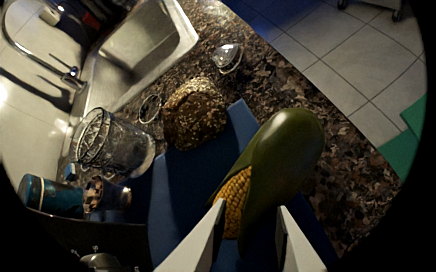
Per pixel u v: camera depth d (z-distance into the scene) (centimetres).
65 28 89.2
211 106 25.5
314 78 116.4
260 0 187.1
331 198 15.8
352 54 109.8
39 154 46.1
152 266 18.8
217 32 38.6
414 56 86.8
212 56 33.0
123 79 83.0
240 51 31.5
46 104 57.3
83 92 64.5
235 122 25.2
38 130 49.9
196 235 8.4
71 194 32.9
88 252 14.6
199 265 6.8
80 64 84.0
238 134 24.1
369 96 93.4
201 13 46.5
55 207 28.8
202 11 46.8
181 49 42.5
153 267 20.5
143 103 38.7
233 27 36.6
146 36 85.8
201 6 48.5
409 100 80.2
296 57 131.4
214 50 36.1
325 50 121.5
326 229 14.7
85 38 99.7
